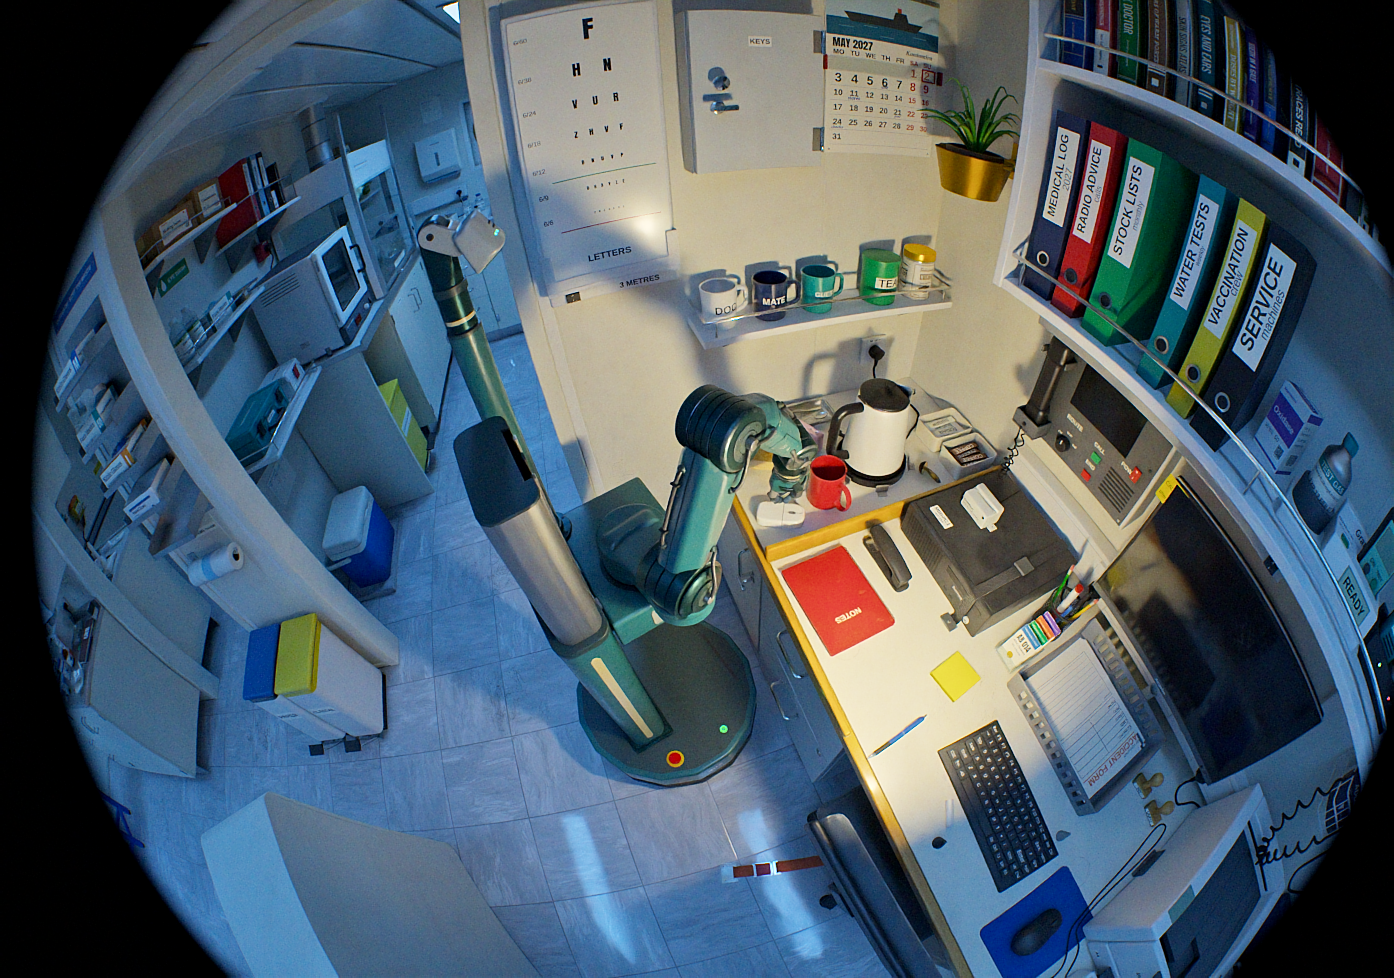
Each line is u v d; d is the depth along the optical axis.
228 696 1.339
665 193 0.795
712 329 1.030
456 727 1.453
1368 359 0.164
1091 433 0.755
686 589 0.673
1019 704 0.776
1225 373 0.352
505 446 0.597
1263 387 0.363
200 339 0.780
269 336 1.328
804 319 1.060
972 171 0.695
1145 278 0.462
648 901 1.092
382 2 0.503
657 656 1.416
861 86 0.766
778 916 1.054
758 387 1.308
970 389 1.214
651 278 0.923
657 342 1.106
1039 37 0.351
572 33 0.512
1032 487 1.024
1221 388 0.365
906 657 0.879
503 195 0.730
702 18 0.545
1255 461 0.323
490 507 0.528
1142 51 0.245
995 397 1.128
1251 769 0.414
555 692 1.570
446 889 0.892
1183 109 0.229
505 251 0.812
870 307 1.102
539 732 1.467
